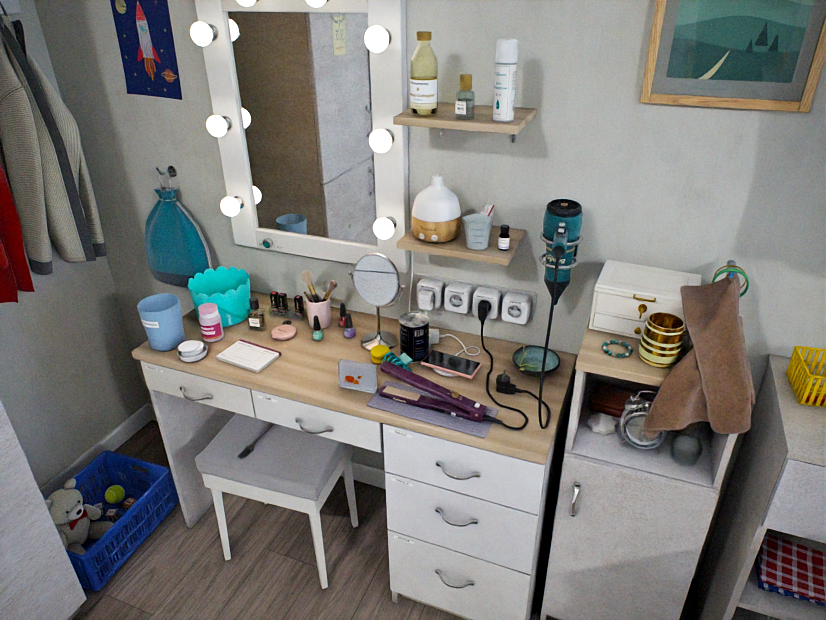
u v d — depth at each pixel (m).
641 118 1.397
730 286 1.285
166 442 1.963
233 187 1.888
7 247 1.903
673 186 1.439
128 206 2.149
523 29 1.404
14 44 1.728
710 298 1.333
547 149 1.510
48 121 1.845
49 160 1.888
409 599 1.906
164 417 1.928
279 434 1.898
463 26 1.451
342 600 1.905
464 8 1.431
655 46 1.305
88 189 2.034
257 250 2.018
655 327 1.291
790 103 1.262
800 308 1.458
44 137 1.860
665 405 1.290
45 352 2.145
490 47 1.450
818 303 1.438
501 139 1.541
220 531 1.965
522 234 1.597
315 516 1.793
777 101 1.269
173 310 1.729
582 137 1.465
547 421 1.471
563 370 1.668
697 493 1.388
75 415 2.313
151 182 2.055
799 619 1.436
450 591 1.734
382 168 1.664
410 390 1.591
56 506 1.945
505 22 1.412
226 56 1.686
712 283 1.378
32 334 2.086
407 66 1.546
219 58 1.697
